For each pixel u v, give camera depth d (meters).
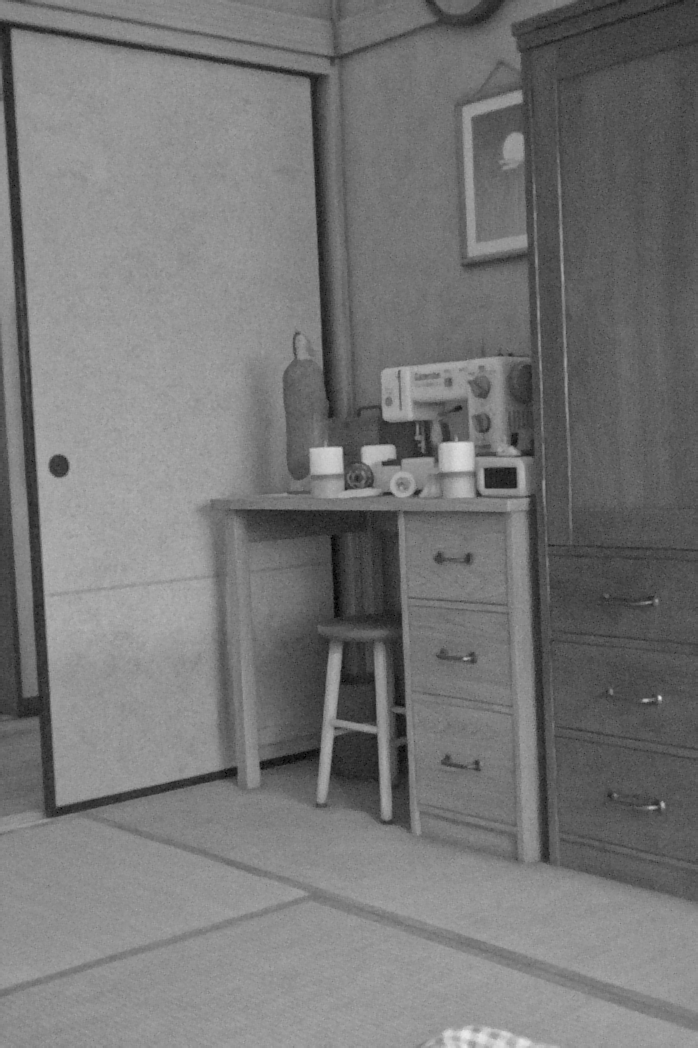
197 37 3.561
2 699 4.728
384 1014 2.130
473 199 3.506
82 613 3.410
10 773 3.857
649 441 2.578
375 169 3.776
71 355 3.379
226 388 3.669
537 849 2.861
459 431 3.612
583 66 2.622
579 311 2.678
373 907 2.618
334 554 3.909
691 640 2.533
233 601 3.537
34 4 3.281
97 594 3.435
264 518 3.583
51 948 2.479
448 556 2.940
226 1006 2.188
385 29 3.682
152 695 3.541
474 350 3.552
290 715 3.823
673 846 2.597
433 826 3.047
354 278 3.871
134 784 3.512
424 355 3.687
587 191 2.643
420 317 3.688
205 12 3.563
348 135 3.846
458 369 3.133
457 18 3.451
